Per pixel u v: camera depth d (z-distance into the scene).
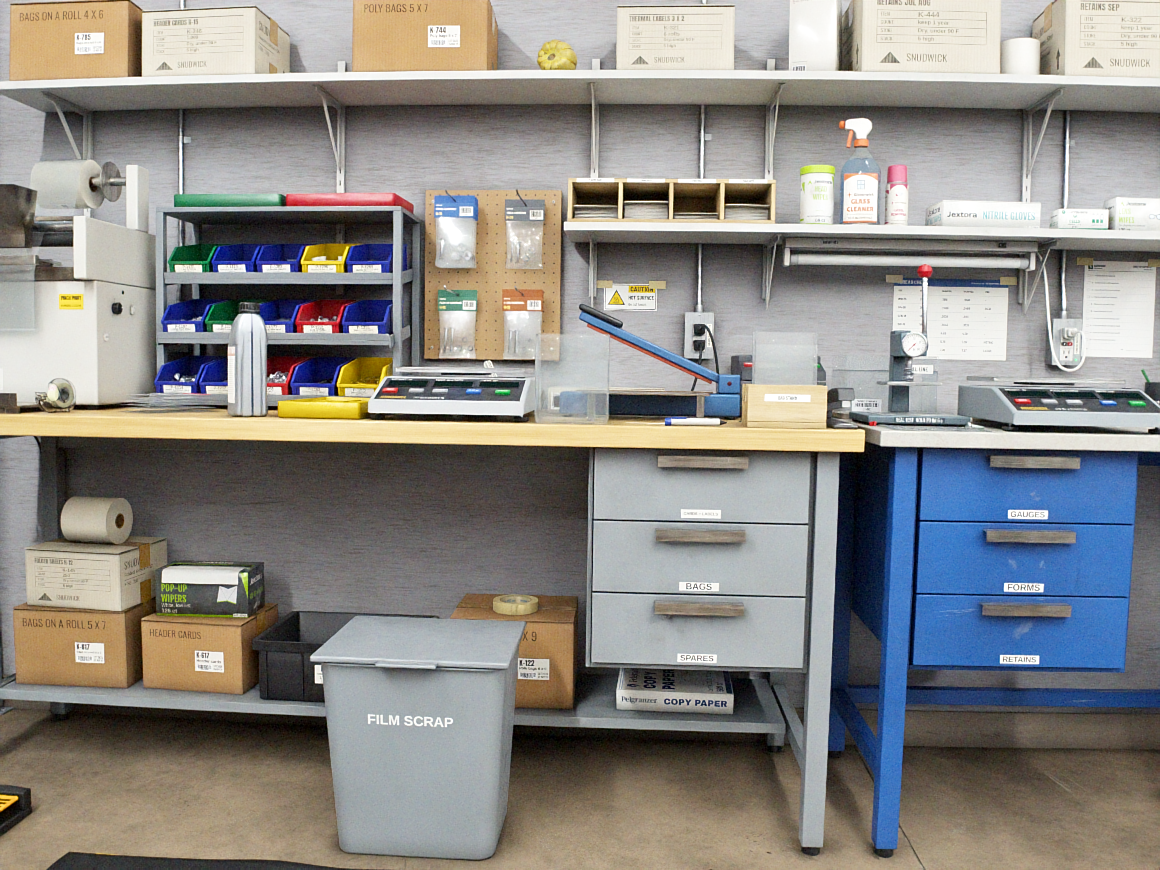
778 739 2.512
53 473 2.577
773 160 2.483
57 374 2.171
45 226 2.163
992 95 2.311
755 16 2.460
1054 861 1.942
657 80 2.265
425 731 1.907
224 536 2.639
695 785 2.316
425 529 2.605
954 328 2.485
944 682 2.552
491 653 1.931
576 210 2.322
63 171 2.304
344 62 2.516
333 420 1.930
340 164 2.533
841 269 2.493
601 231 2.302
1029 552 1.908
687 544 1.947
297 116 2.547
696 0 2.466
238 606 2.394
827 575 1.928
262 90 2.376
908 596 1.922
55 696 2.322
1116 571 1.900
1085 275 2.455
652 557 1.953
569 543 2.585
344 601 2.632
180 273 2.359
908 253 2.480
